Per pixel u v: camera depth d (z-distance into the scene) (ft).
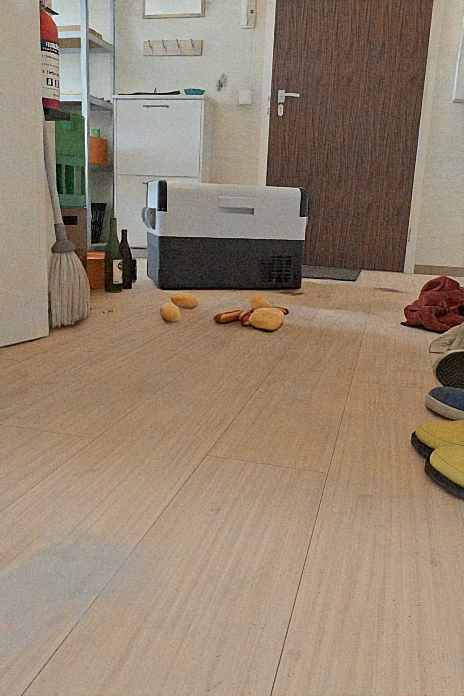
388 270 12.701
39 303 5.428
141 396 4.067
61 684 1.648
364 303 8.441
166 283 8.810
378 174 12.338
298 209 9.086
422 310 6.612
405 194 12.291
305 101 12.388
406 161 12.151
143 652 1.777
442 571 2.243
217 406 3.936
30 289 5.306
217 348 5.487
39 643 1.795
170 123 12.475
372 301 8.654
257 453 3.226
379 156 12.259
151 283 9.484
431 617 1.986
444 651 1.836
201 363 4.958
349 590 2.107
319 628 1.911
